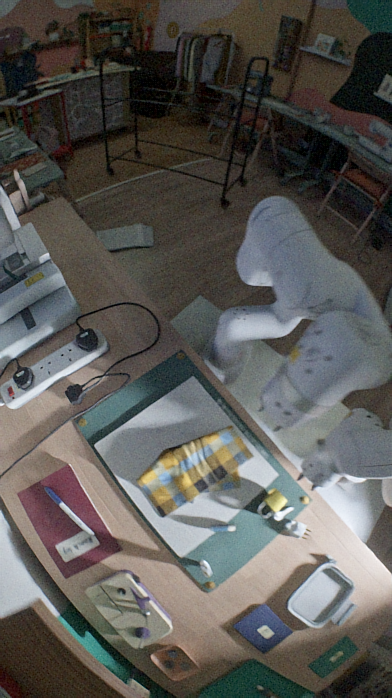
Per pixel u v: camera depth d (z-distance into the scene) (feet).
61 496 1.579
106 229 6.294
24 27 5.218
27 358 2.026
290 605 1.363
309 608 1.368
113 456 1.770
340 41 4.439
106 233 6.120
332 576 1.493
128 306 2.354
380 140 6.190
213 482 1.761
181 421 1.941
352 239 7.045
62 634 0.386
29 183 3.305
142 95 9.666
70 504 1.565
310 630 1.274
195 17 6.487
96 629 1.175
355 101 5.839
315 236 1.035
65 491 1.600
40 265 2.215
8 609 0.789
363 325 0.783
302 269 0.924
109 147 8.616
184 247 6.223
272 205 1.125
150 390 2.031
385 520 3.857
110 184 7.289
